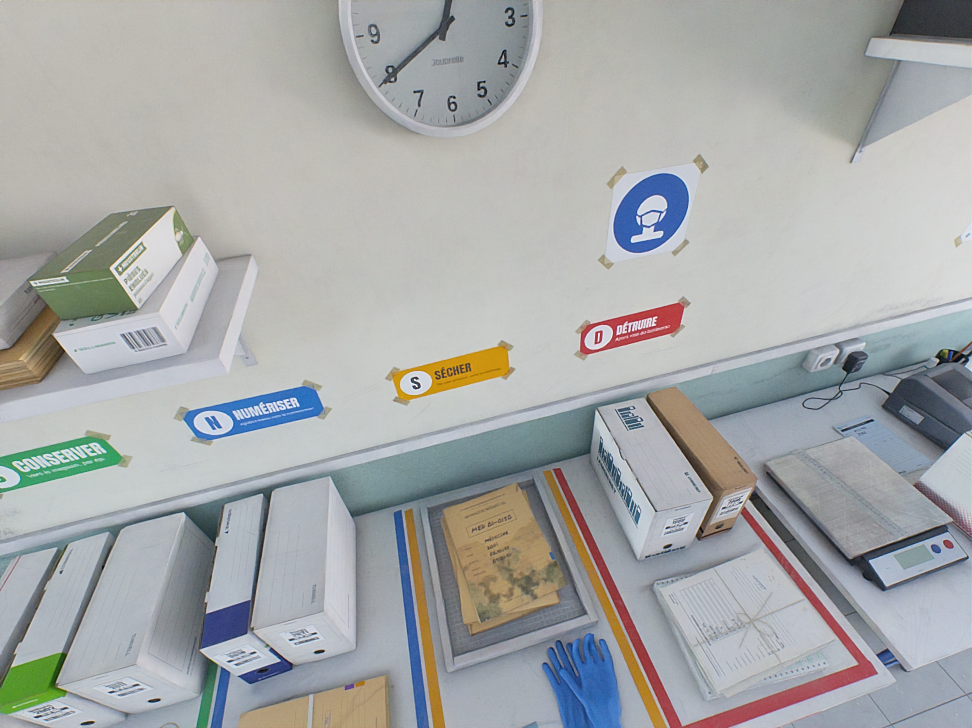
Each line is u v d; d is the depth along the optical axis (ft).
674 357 4.254
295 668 3.492
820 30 2.674
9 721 2.947
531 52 2.242
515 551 3.882
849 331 4.616
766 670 3.057
